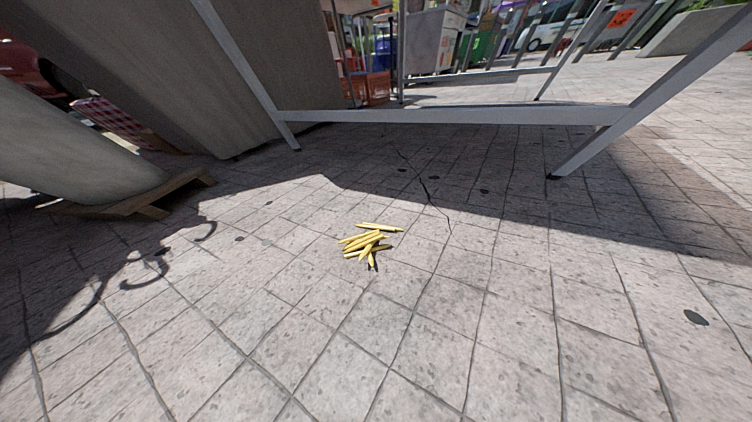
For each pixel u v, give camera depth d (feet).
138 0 1.504
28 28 1.499
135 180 1.615
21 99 1.123
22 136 1.125
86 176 1.388
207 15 1.488
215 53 2.018
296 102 3.040
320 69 3.148
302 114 2.079
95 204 1.575
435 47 7.160
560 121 1.213
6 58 5.198
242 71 1.861
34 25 1.422
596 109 1.092
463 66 11.374
